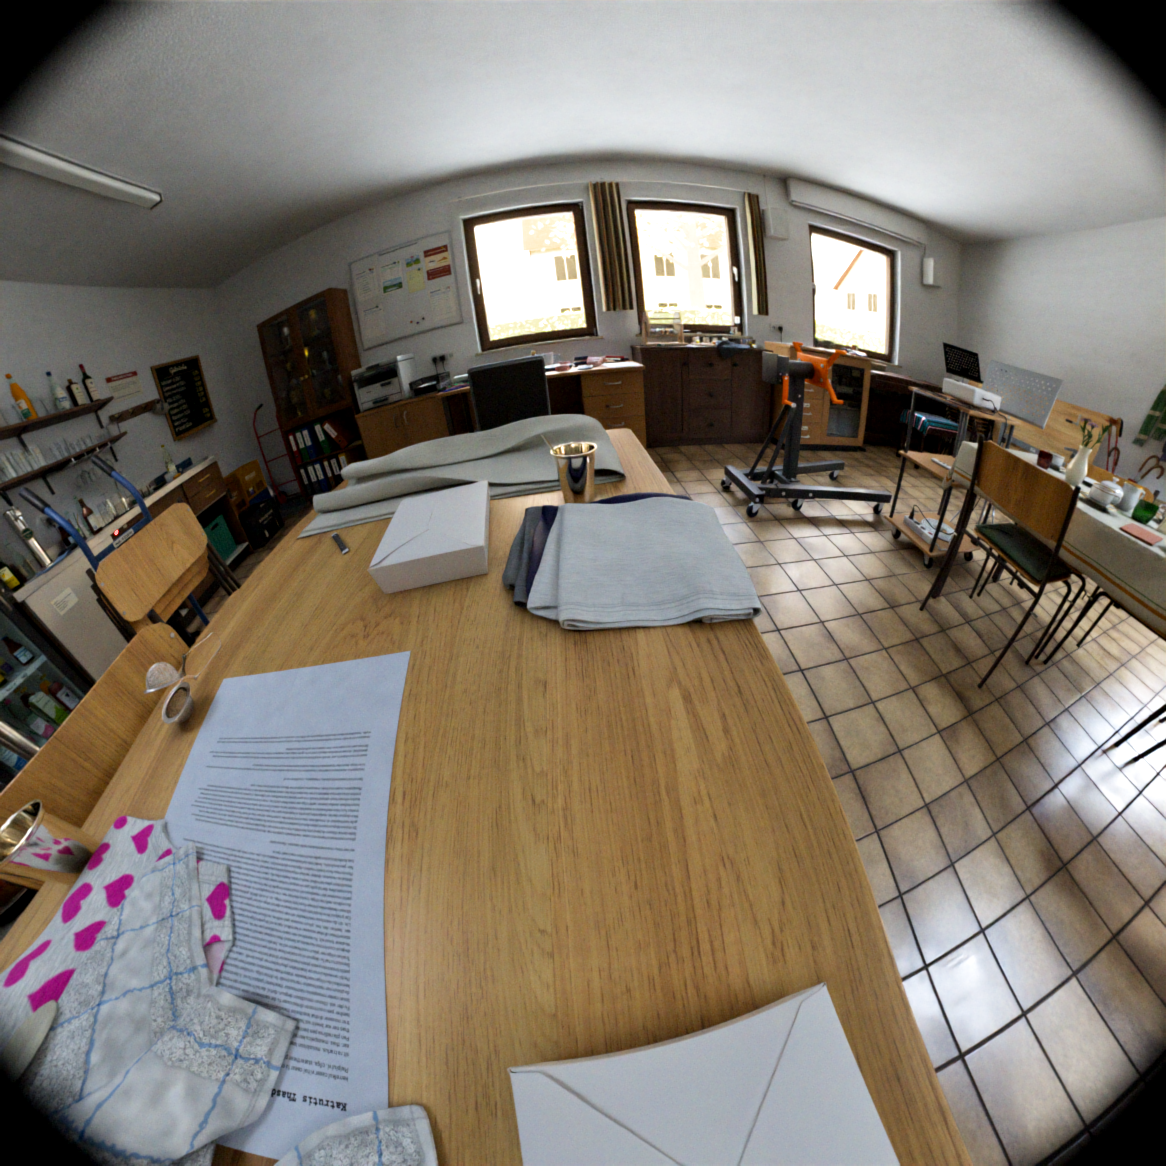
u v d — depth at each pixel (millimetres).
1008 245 1341
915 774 765
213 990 83
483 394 1936
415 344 2740
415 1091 77
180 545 765
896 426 3071
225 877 160
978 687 903
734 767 246
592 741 280
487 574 476
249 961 117
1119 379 932
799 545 1765
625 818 228
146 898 116
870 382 2526
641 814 229
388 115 861
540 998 131
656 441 3078
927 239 1865
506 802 244
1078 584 1118
